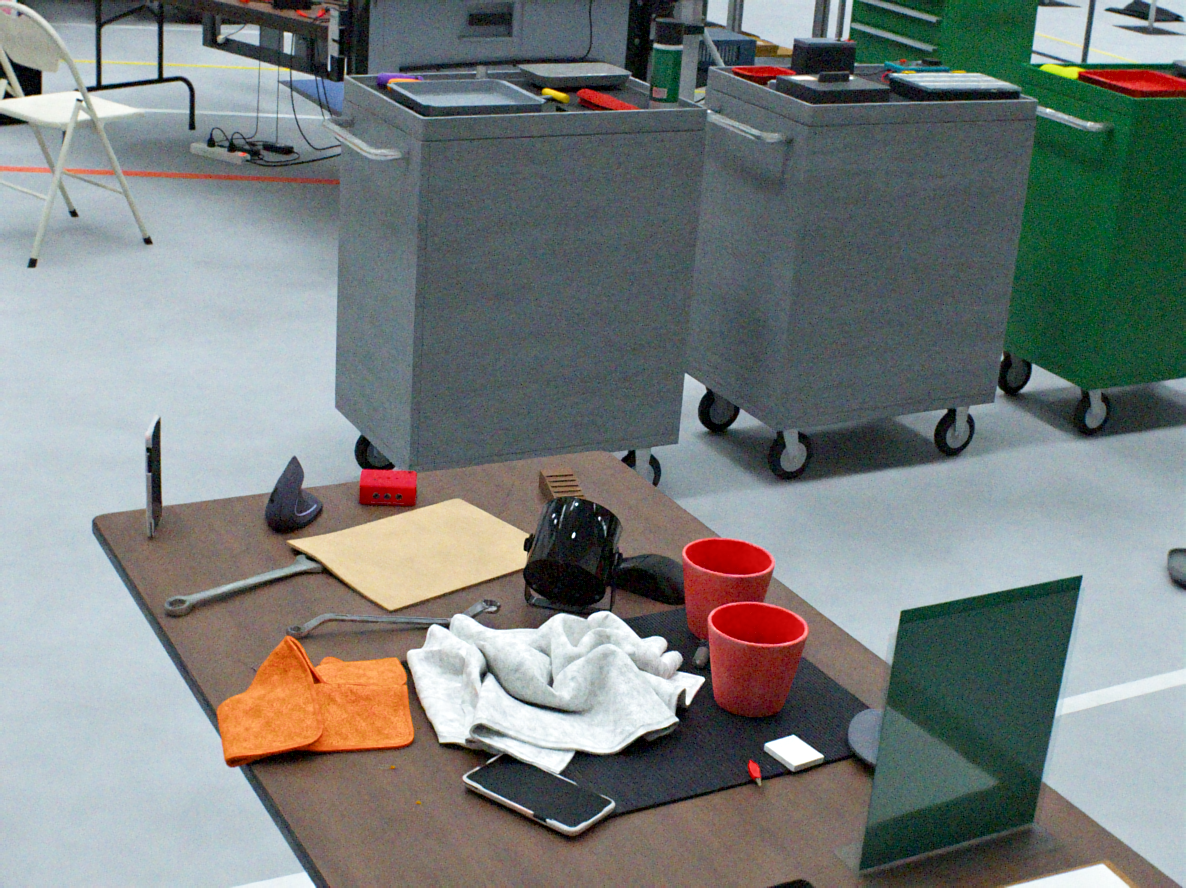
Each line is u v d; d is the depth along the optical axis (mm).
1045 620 1764
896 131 4379
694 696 2069
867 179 4389
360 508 2489
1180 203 4910
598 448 4304
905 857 1796
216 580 2258
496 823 1813
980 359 4766
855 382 4595
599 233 4098
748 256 4547
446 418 4085
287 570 2278
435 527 2441
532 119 3920
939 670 1719
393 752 1921
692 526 2513
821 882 1757
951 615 1699
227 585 2221
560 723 1960
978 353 4755
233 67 9168
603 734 1971
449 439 4108
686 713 2033
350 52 5571
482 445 4153
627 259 4156
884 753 1726
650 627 2219
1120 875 1792
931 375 4706
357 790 1849
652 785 1891
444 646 2086
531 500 2556
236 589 2221
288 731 1898
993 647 1743
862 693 2112
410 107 3969
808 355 4495
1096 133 4839
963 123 4465
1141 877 1796
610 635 2047
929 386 4716
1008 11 7602
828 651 2202
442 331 4002
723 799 1883
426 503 2520
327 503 2496
